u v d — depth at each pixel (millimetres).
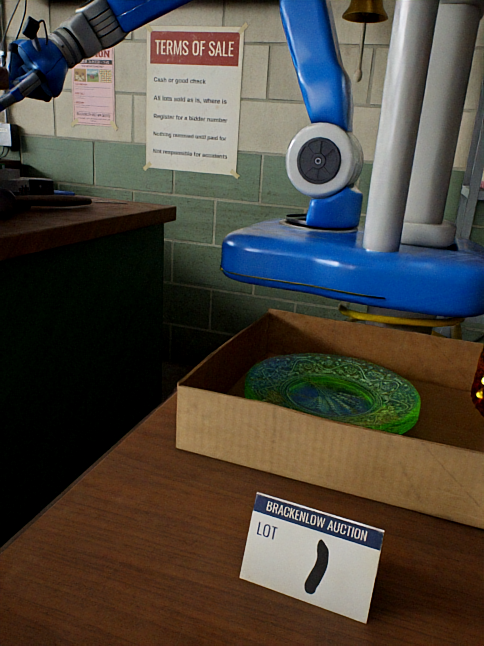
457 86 735
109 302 1003
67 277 867
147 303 1154
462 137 1961
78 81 2352
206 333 2525
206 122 2232
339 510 451
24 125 2499
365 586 345
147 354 1194
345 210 841
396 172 684
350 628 339
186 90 2218
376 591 369
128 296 1069
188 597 353
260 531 370
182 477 480
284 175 2199
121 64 2273
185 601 349
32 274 784
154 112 2287
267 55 2084
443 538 427
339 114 810
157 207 1118
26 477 848
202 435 508
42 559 375
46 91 904
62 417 917
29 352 806
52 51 878
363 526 348
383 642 331
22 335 785
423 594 370
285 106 2118
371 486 462
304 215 958
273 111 2138
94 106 2363
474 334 2152
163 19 2166
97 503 437
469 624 348
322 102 811
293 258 739
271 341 767
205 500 451
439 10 711
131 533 406
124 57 2260
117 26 920
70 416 940
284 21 802
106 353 1023
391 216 702
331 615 347
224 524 424
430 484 443
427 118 752
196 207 2357
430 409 630
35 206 990
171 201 2385
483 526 438
